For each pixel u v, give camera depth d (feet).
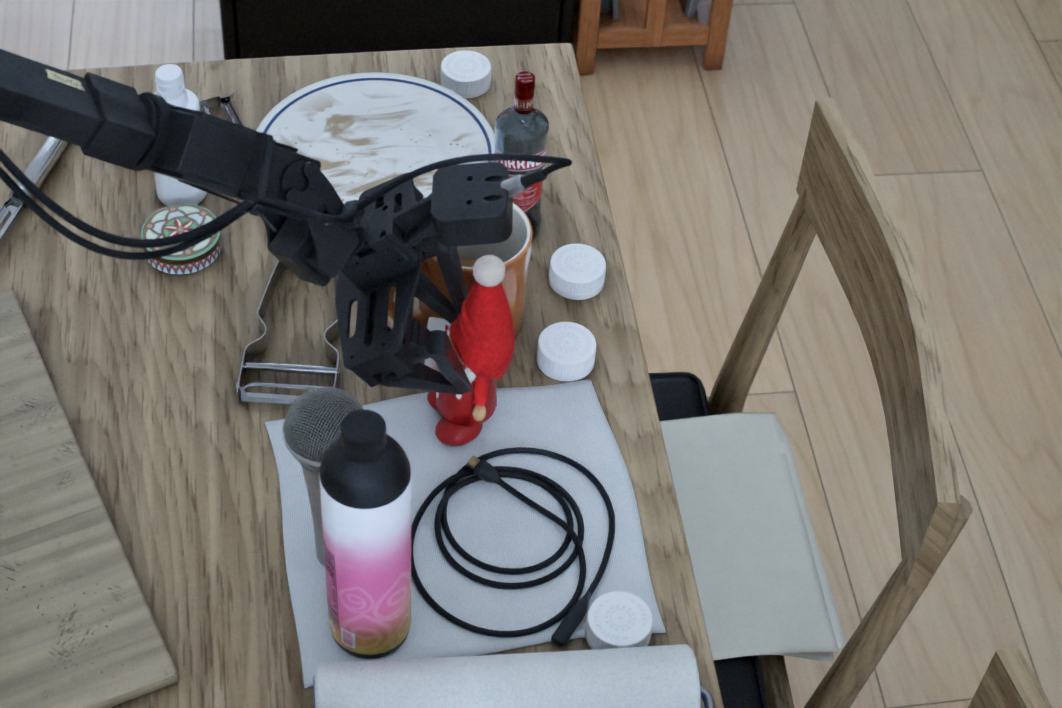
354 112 4.818
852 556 6.961
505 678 3.494
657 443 4.145
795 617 4.985
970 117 8.758
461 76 4.888
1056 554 7.004
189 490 3.994
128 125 3.190
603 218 4.630
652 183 8.319
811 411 7.445
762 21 9.180
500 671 3.505
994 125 8.728
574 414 4.187
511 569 3.874
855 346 7.699
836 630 4.998
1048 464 7.310
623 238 8.070
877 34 9.161
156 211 4.491
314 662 3.710
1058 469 7.294
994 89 8.917
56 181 4.637
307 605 3.803
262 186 3.323
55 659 3.636
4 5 9.019
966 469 7.275
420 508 3.969
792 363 7.617
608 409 4.207
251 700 3.647
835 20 9.220
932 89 8.887
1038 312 7.888
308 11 8.325
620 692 3.496
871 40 9.125
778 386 7.528
